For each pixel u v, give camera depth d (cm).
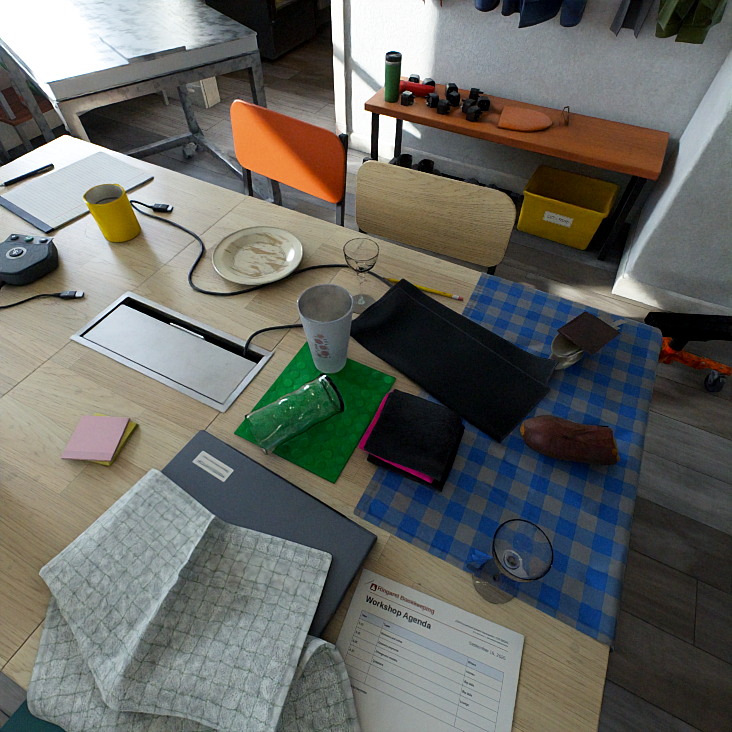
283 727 50.2
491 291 96.0
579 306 93.3
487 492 69.0
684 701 114.9
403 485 69.4
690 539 138.9
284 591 57.8
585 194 228.8
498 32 206.1
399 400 75.1
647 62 190.4
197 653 53.0
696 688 116.5
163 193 116.4
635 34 182.3
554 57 203.2
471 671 55.2
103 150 128.6
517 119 203.5
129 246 103.3
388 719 52.4
